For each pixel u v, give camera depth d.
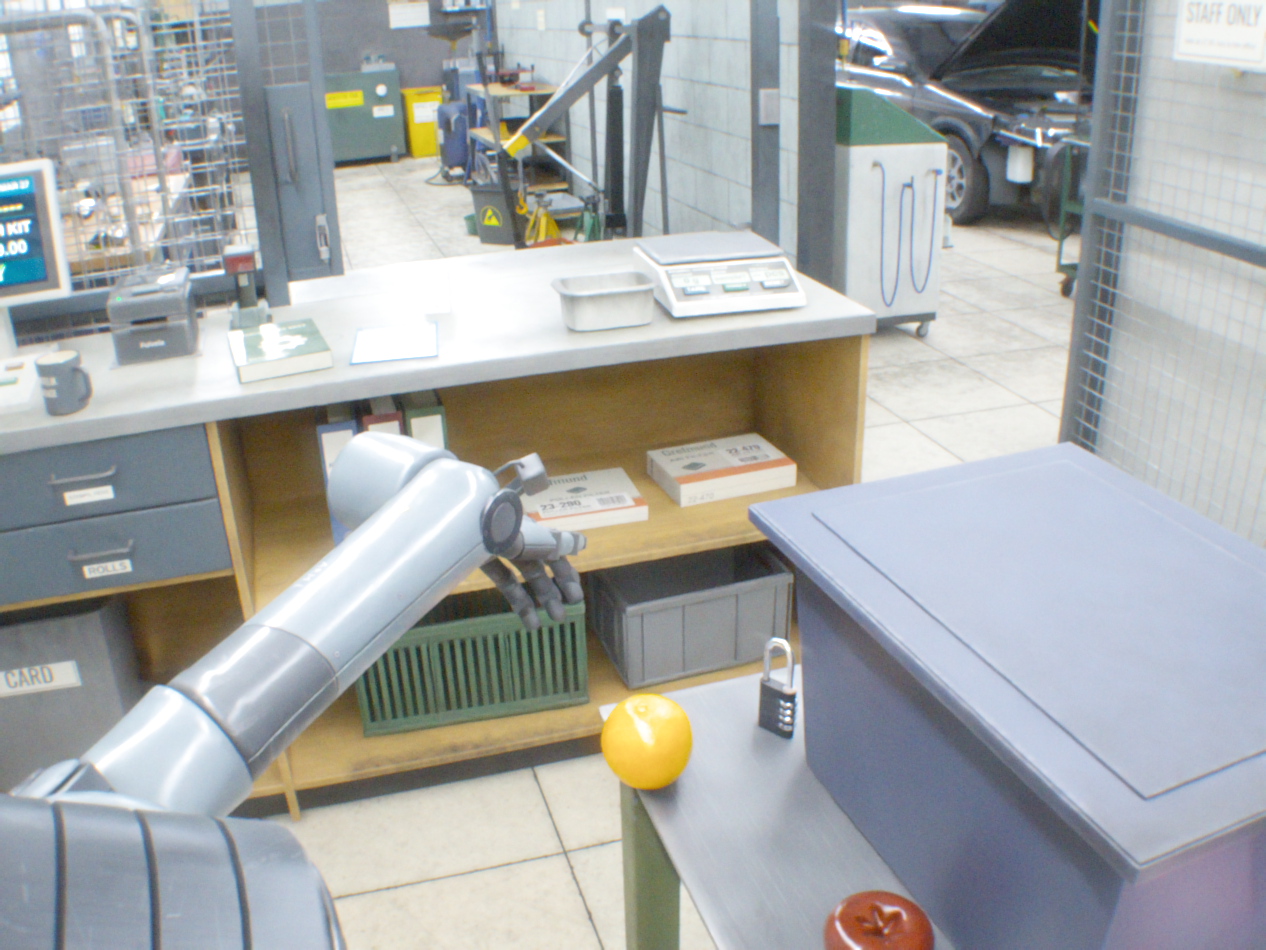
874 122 4.514
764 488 2.446
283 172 2.300
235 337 2.034
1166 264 2.761
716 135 5.287
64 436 1.780
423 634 2.274
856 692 0.846
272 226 2.284
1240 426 2.365
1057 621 0.727
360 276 2.565
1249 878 0.619
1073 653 0.691
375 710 2.337
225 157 7.448
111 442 1.814
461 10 11.504
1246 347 2.311
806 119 4.320
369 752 2.313
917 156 4.631
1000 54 7.350
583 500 2.367
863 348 2.157
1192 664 0.670
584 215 7.080
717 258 2.164
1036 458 0.981
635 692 2.477
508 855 2.153
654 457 2.511
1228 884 0.611
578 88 5.274
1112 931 0.599
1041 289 5.830
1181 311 2.739
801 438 2.506
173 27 10.763
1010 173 6.948
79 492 1.833
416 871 2.117
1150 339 2.875
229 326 2.239
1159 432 2.902
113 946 0.207
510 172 8.873
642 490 2.485
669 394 2.683
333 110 10.911
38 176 1.948
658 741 0.924
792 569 2.675
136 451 1.833
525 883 2.080
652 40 5.260
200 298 2.395
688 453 2.523
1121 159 2.800
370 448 0.738
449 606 2.759
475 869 2.119
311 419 2.465
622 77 6.539
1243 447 2.602
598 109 7.141
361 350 2.009
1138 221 2.586
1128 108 2.741
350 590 0.630
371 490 0.723
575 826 2.224
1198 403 2.735
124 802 0.278
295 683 0.591
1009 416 4.142
